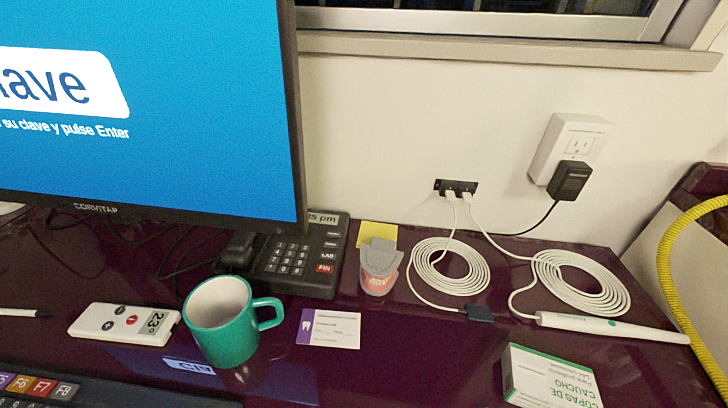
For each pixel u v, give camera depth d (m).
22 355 0.390
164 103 0.268
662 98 0.433
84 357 0.390
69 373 0.373
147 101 0.270
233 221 0.344
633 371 0.389
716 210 0.436
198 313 0.381
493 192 0.565
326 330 0.426
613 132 0.471
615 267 0.537
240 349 0.367
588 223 0.573
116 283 0.487
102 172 0.330
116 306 0.432
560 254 0.556
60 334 0.414
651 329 0.419
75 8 0.232
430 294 0.481
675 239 0.457
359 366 0.387
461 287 0.490
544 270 0.523
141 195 0.341
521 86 0.452
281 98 0.249
